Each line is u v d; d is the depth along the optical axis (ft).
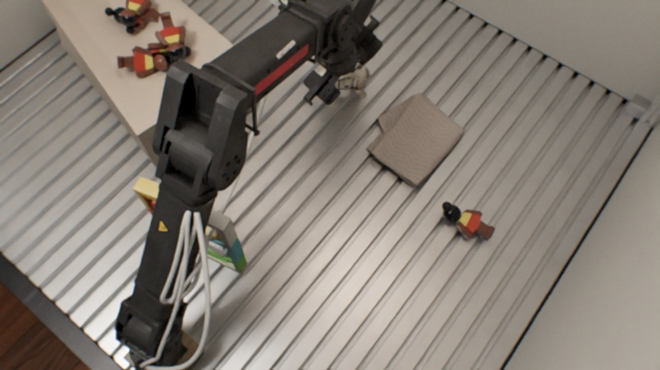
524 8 3.312
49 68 3.448
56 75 3.393
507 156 3.144
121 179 3.077
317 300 2.777
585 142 3.186
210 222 2.302
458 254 2.885
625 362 1.330
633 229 2.105
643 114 3.200
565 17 3.173
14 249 2.895
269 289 2.802
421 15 3.610
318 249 2.938
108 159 3.133
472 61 3.449
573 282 2.474
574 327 1.962
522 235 2.932
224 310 2.754
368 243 2.911
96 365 2.647
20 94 3.330
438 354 2.661
